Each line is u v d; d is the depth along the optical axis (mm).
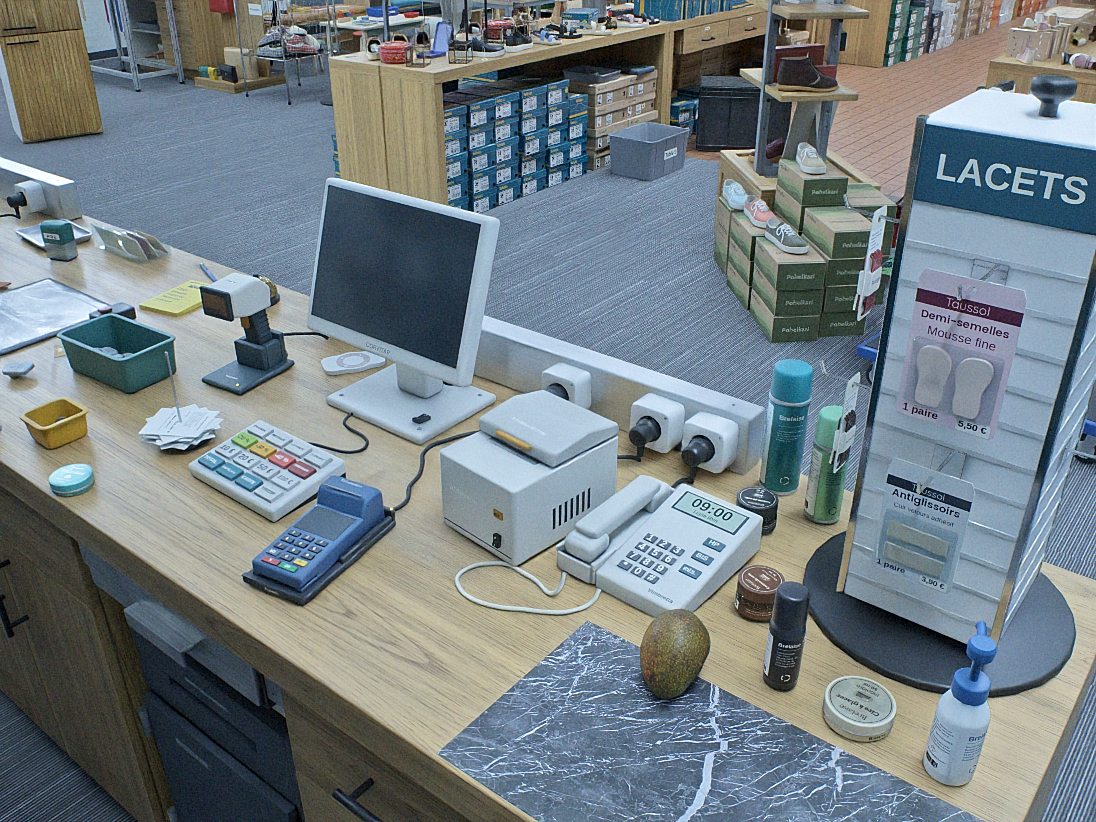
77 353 1716
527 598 1211
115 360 1638
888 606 1131
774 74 4481
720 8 6784
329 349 1829
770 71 4441
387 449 1519
